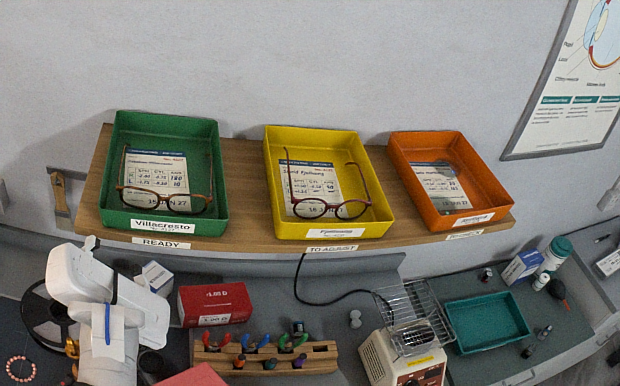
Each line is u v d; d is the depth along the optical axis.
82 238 0.906
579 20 0.818
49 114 0.770
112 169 0.662
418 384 0.585
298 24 0.751
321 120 0.829
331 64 0.786
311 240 0.597
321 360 0.717
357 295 0.952
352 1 0.746
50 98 0.758
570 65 0.862
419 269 1.096
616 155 1.068
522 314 0.875
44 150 0.800
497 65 0.835
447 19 0.779
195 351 0.694
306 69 0.784
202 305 0.798
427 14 0.771
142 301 0.483
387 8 0.758
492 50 0.819
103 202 0.567
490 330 0.865
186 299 0.806
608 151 1.046
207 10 0.726
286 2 0.735
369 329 0.841
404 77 0.814
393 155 0.807
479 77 0.839
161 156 0.723
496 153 0.937
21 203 0.853
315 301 0.926
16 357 0.583
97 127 0.789
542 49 0.838
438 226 0.620
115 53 0.738
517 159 0.943
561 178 1.041
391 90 0.822
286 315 0.874
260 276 0.985
